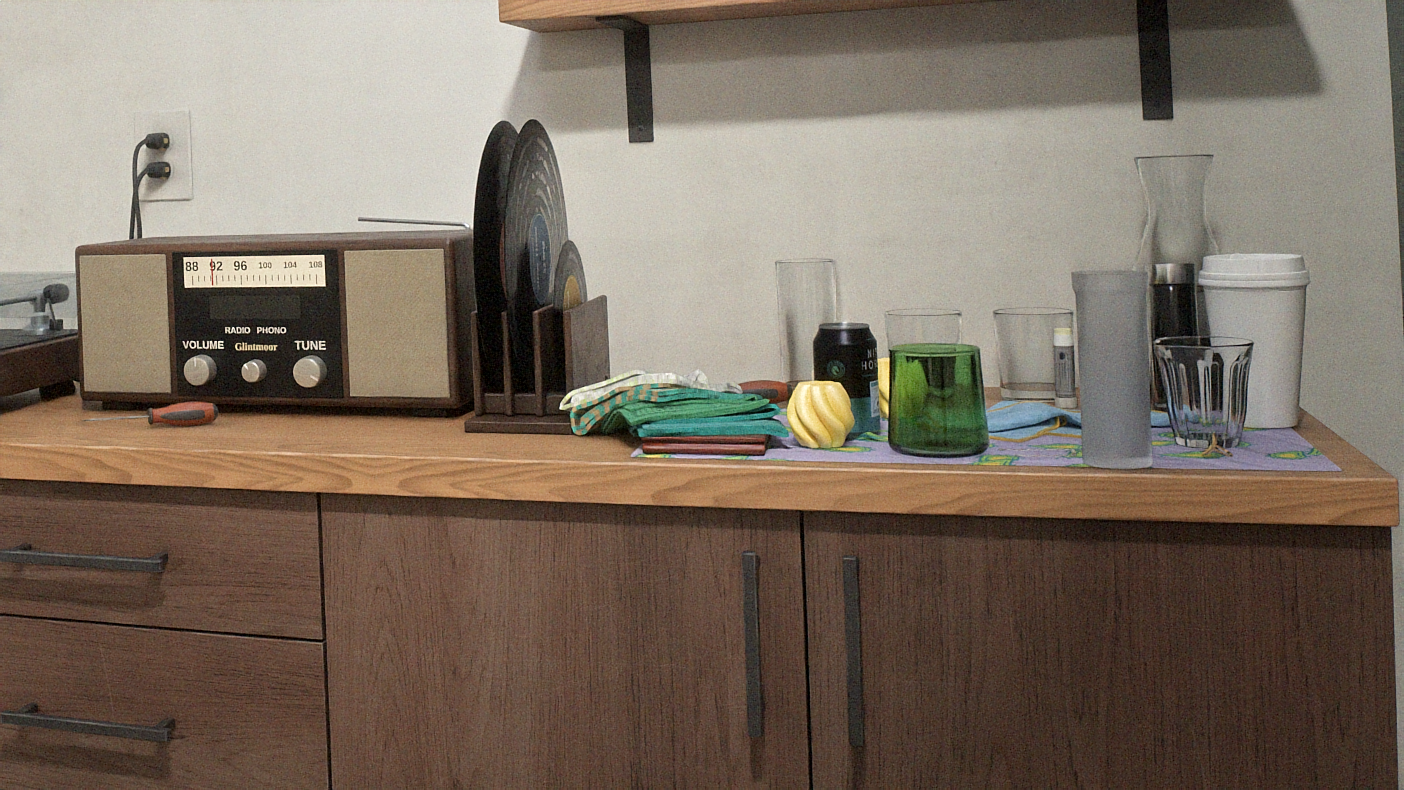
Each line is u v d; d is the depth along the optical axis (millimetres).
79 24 2320
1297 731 1289
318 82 2178
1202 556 1318
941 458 1424
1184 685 1322
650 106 2002
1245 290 1478
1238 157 1755
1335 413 1715
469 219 2095
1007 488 1358
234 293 1871
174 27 2261
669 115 1997
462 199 2099
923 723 1401
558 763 1526
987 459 1411
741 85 1964
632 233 2014
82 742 1725
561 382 1714
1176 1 1781
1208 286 1508
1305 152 1730
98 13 2308
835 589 1432
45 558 1695
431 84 2116
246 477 1630
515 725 1543
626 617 1503
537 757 1534
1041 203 1833
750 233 1958
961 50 1868
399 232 1960
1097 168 1811
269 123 2204
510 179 1685
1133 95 1797
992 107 1854
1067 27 1824
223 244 1882
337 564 1615
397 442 1646
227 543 1661
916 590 1405
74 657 1729
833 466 1419
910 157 1888
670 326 1994
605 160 2028
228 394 1873
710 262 1976
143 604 1698
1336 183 1718
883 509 1397
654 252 2003
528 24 1923
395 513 1592
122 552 1708
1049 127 1830
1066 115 1824
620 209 2020
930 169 1880
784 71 1945
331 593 1617
